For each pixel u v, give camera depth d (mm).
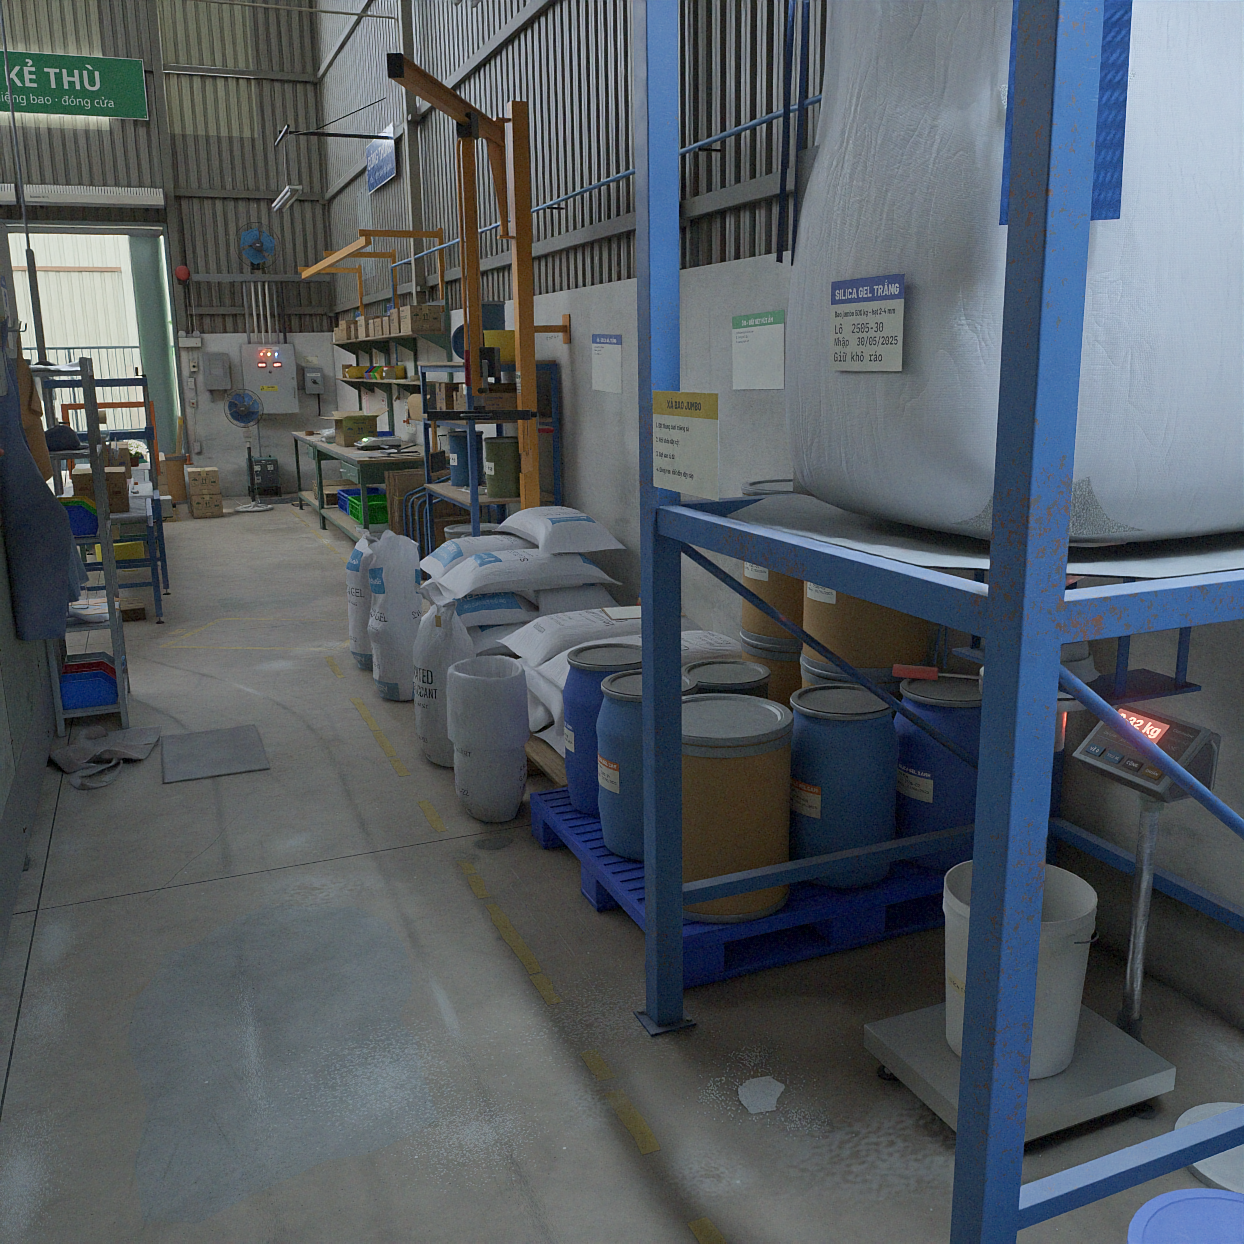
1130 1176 1755
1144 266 1608
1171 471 1691
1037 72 1309
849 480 2051
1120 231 1604
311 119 13569
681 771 2613
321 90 13547
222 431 13794
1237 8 1629
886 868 3155
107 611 5192
